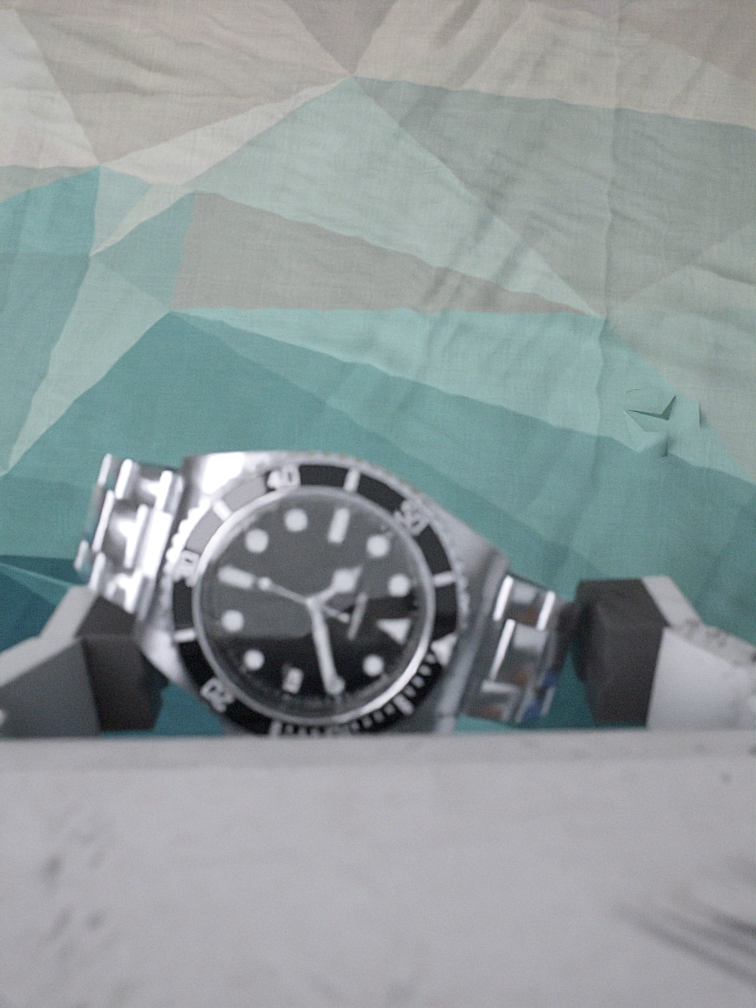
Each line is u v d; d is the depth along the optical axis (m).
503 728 0.360
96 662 0.117
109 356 0.415
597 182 0.413
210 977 0.059
